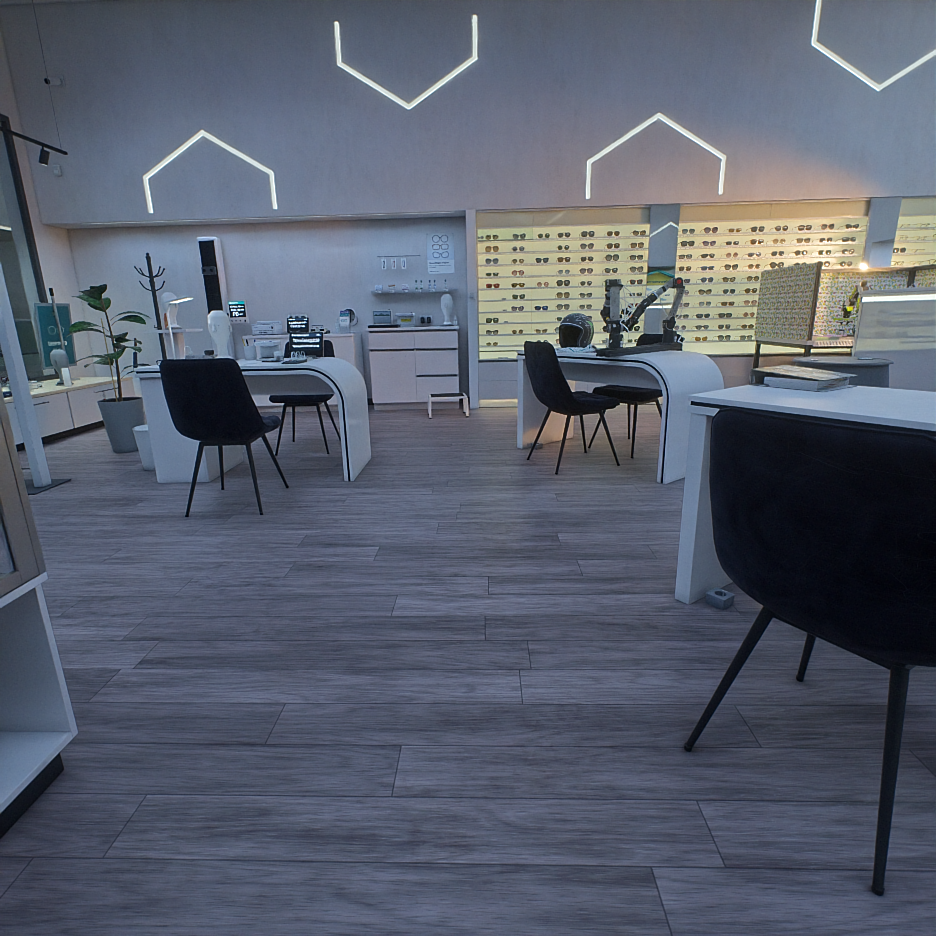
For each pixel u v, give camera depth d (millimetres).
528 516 2888
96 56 5429
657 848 1094
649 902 995
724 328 6099
